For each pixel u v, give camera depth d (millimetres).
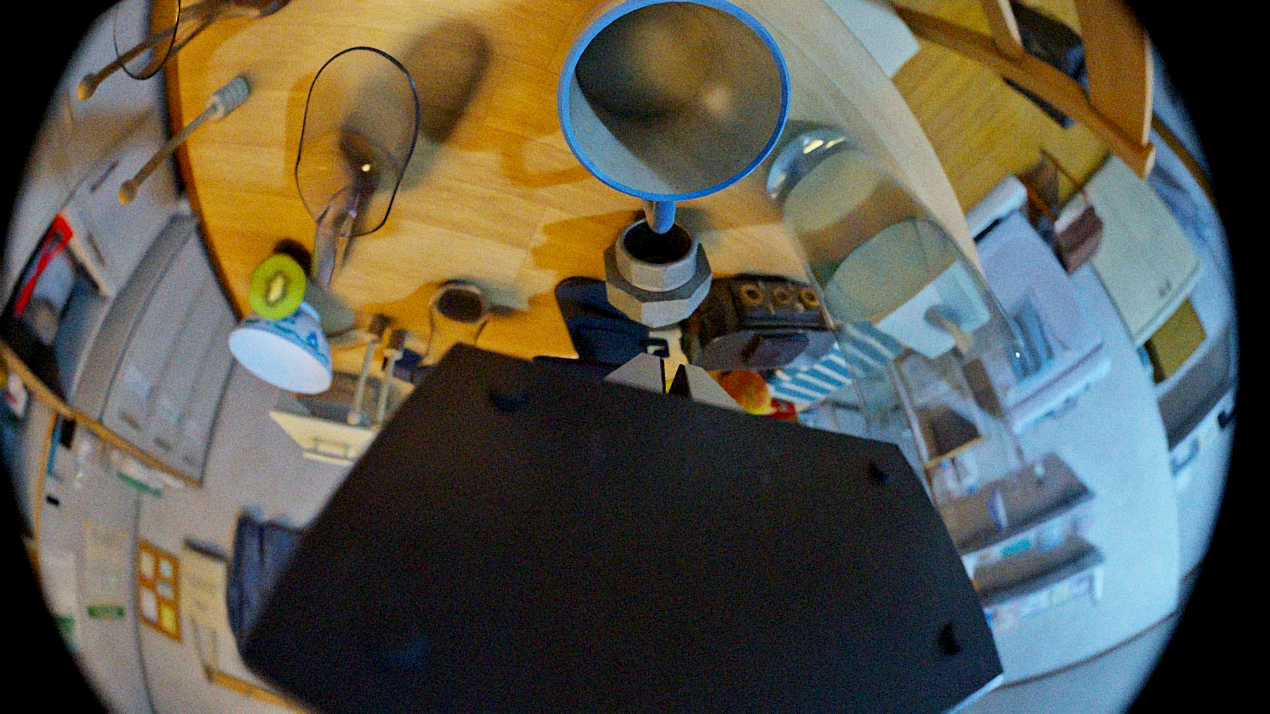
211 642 440
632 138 155
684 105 164
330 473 1191
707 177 132
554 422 53
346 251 227
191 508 684
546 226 243
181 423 660
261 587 723
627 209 237
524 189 214
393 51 117
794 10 114
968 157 749
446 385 54
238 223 168
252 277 180
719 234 262
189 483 697
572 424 54
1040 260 712
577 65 143
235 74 79
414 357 358
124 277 302
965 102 573
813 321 285
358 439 375
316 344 249
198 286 716
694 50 137
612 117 162
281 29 75
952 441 1397
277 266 194
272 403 1154
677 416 62
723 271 299
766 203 236
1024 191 707
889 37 246
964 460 1231
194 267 666
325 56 103
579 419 55
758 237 266
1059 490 714
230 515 811
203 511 724
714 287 301
